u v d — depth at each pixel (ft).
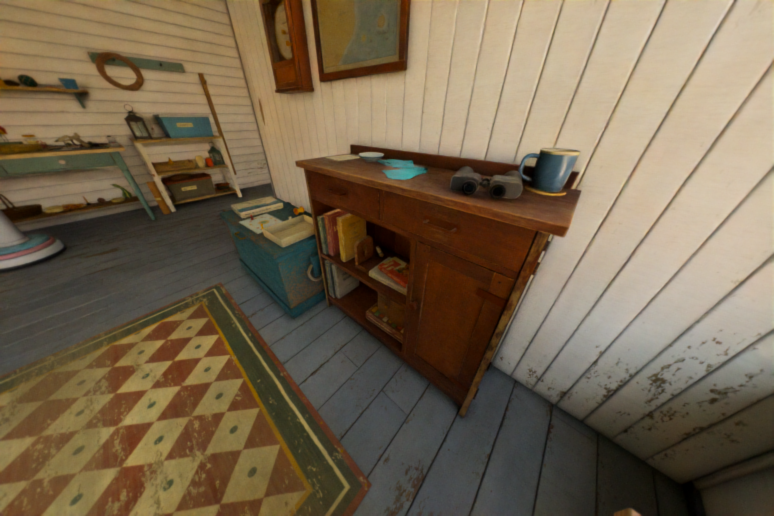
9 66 6.212
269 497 2.285
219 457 2.547
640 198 1.772
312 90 3.730
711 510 2.096
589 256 2.139
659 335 2.022
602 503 2.271
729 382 1.843
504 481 2.403
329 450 2.608
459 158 2.504
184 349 3.708
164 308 4.483
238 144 10.878
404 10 2.307
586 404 2.737
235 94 10.108
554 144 2.013
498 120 2.198
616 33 1.545
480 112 2.273
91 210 8.196
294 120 4.486
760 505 1.806
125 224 7.851
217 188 10.321
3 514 2.174
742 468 1.985
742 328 1.685
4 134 6.504
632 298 2.046
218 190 10.254
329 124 3.846
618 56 1.577
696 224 1.637
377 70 2.771
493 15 1.925
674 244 1.746
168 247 6.533
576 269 2.251
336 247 3.765
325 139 4.071
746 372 1.758
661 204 1.711
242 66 5.053
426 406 3.016
